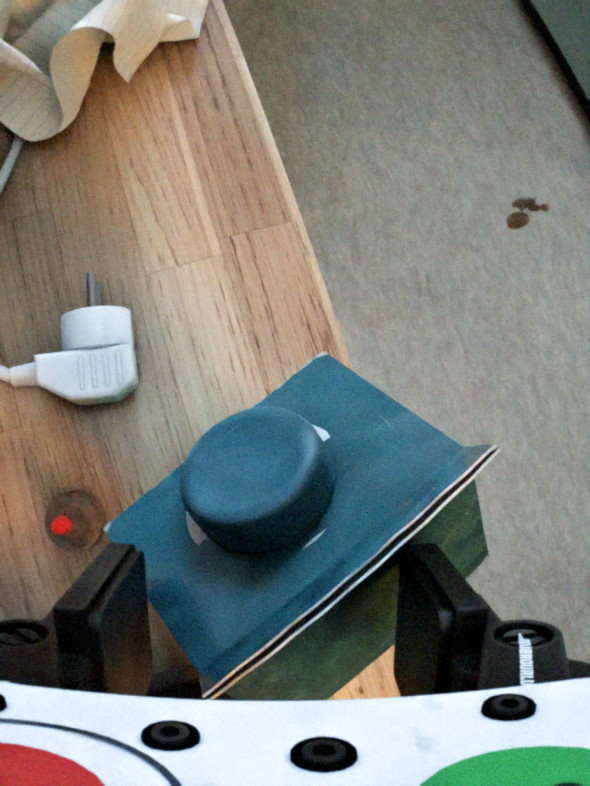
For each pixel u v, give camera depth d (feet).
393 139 4.538
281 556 0.419
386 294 4.358
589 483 4.418
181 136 1.189
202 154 1.190
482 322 4.442
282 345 1.163
